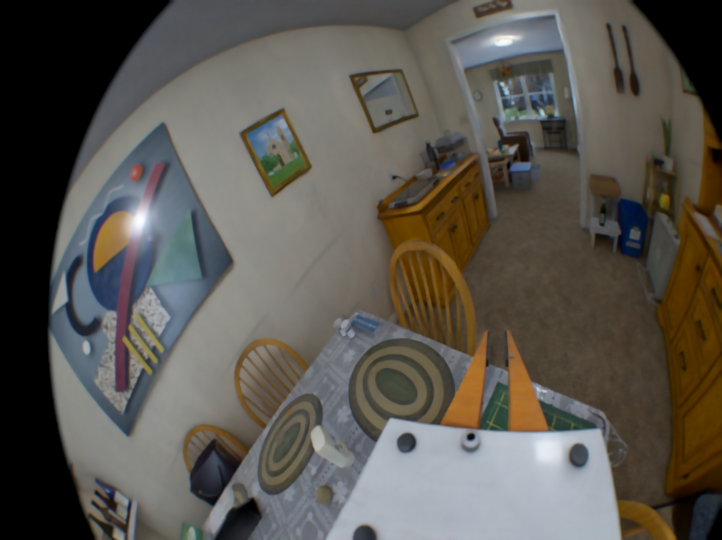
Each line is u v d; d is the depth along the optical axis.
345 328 0.854
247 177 0.869
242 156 0.805
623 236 1.181
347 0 0.603
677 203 0.556
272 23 0.481
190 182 0.609
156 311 0.570
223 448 0.809
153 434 0.550
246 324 1.046
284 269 1.187
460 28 1.080
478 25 0.967
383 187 1.663
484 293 1.826
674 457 0.315
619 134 0.833
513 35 1.607
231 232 0.880
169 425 0.652
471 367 0.121
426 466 0.053
